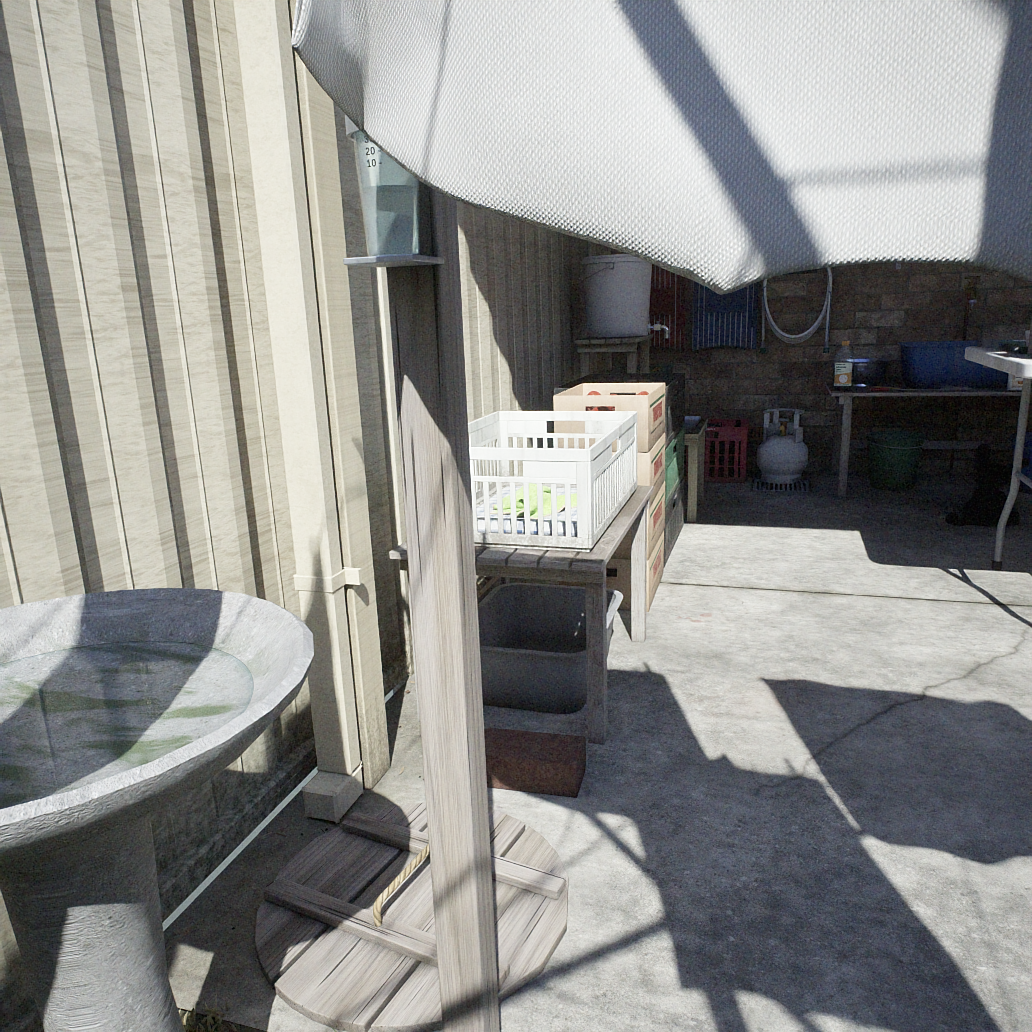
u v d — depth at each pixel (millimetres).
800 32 396
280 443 1589
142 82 1225
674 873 1380
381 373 1980
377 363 1952
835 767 1672
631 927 1265
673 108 417
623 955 1211
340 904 1286
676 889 1343
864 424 4348
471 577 779
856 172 402
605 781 1655
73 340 1126
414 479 732
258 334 1517
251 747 1544
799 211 412
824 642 2278
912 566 2882
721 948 1217
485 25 428
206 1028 1116
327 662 1526
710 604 2596
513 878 1333
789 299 4304
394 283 690
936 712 1875
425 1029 1092
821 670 2108
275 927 1269
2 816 504
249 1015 1132
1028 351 2244
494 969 901
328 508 1461
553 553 1705
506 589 2331
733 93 410
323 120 1378
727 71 409
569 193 440
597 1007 1123
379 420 1974
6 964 1045
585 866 1406
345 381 1485
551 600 2314
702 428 3581
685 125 417
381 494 2001
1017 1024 1072
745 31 403
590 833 1494
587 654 1747
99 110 1131
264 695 722
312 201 1371
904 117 390
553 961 1205
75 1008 723
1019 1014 1087
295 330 1371
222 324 1400
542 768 1604
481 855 842
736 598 2639
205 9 1352
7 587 1042
